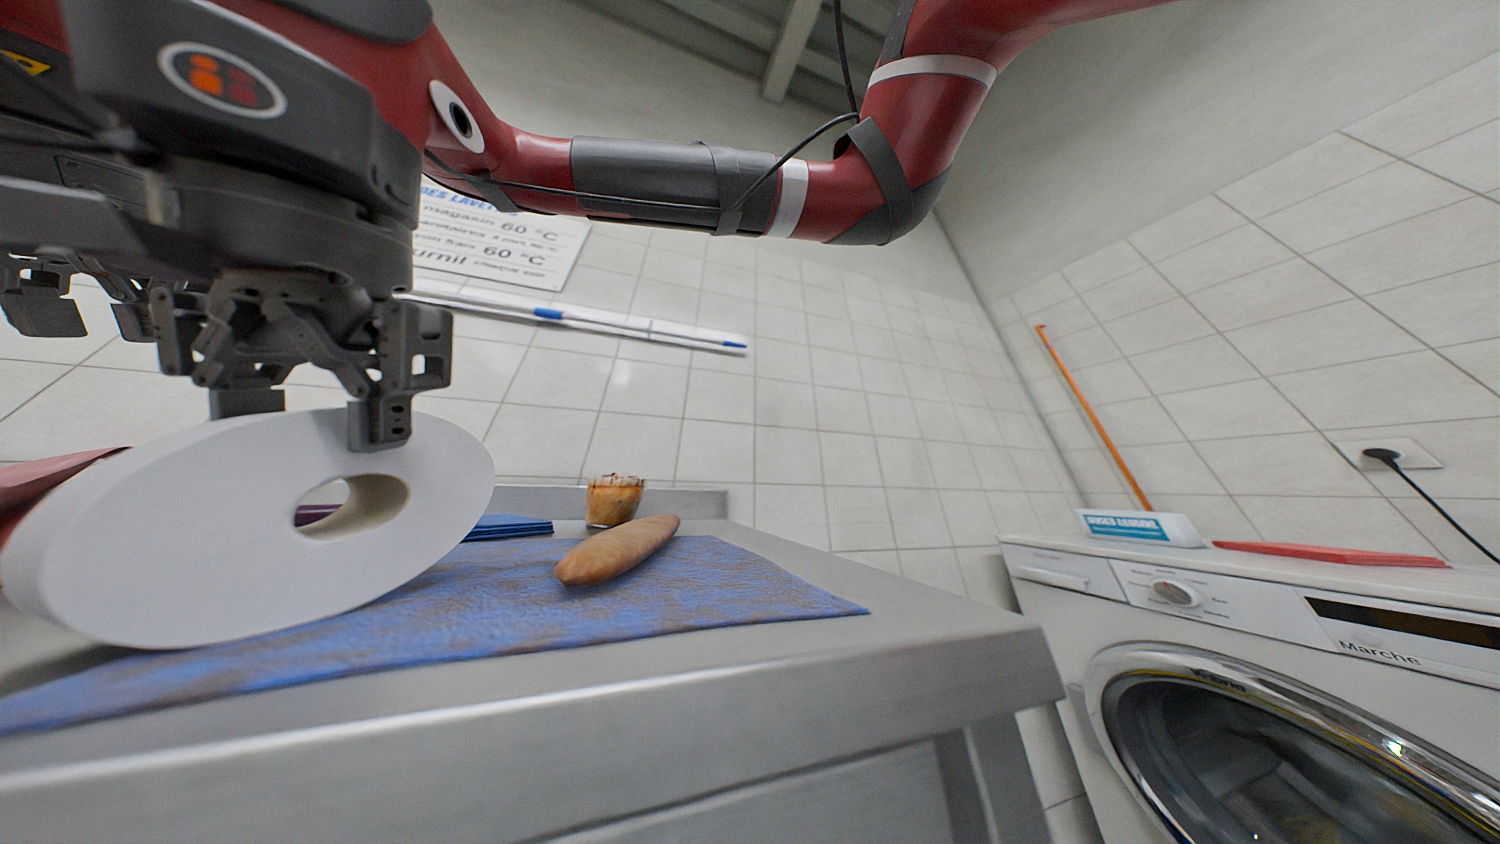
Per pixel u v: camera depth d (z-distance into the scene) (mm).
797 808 107
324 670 105
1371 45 798
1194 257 995
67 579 98
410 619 147
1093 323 1194
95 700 89
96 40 93
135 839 68
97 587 102
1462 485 618
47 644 119
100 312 542
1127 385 1076
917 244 1745
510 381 700
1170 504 941
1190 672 500
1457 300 653
